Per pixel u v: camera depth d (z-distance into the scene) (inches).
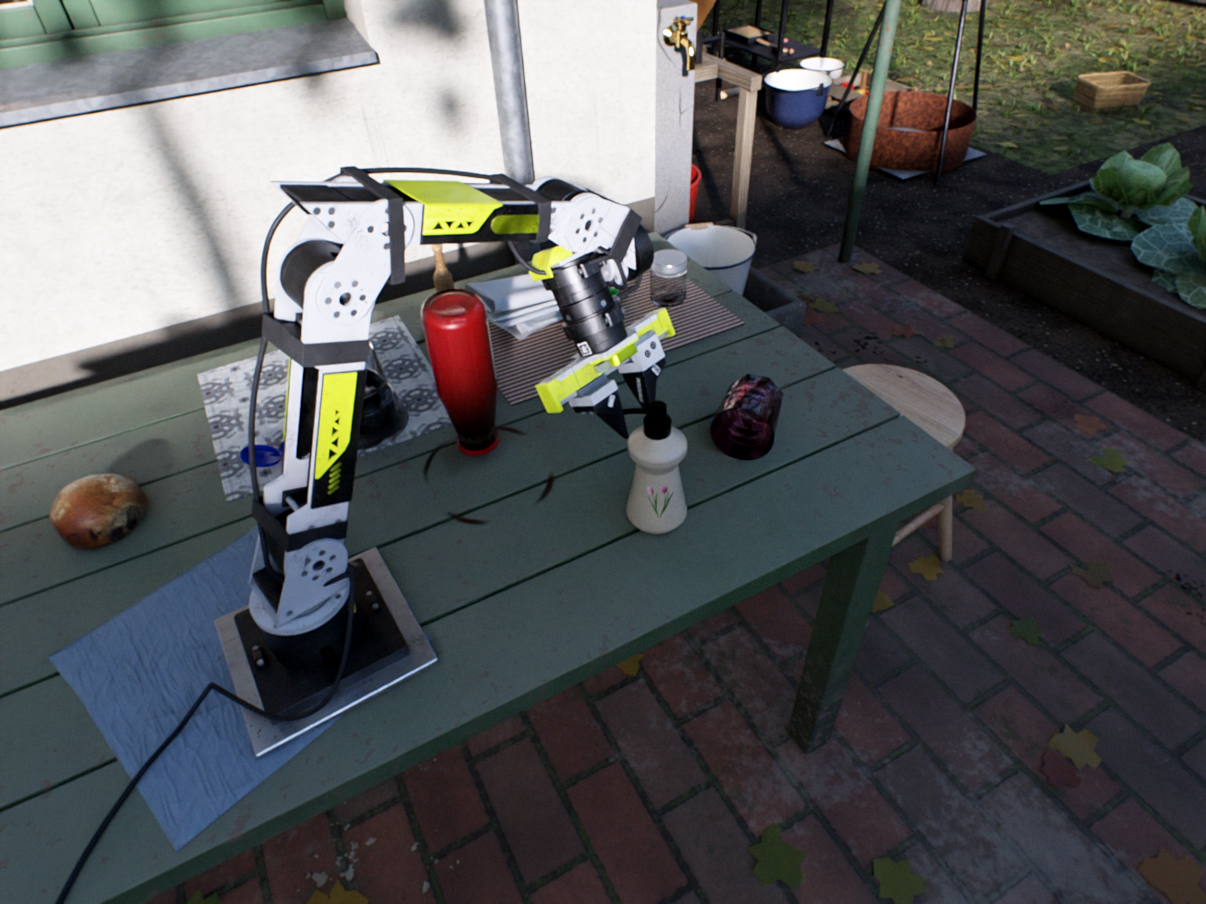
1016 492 77.73
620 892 51.13
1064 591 68.36
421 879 52.13
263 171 73.61
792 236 121.50
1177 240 99.15
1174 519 74.34
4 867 25.74
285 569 27.26
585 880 51.75
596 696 62.04
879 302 105.86
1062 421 85.77
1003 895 50.27
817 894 50.67
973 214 125.32
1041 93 169.01
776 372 45.34
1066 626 65.61
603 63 84.02
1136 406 87.33
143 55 68.63
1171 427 84.44
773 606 68.14
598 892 51.17
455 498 38.25
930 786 55.76
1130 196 104.49
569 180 90.19
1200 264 96.16
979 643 64.63
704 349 47.41
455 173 27.17
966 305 104.57
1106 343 96.81
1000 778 56.04
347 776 27.72
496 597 33.56
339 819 55.32
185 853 25.89
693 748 58.49
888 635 65.50
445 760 58.40
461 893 51.39
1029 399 88.89
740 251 96.94
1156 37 198.28
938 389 62.59
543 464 39.93
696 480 38.68
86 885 25.23
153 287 74.74
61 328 72.85
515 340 48.64
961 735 58.59
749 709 60.76
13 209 65.77
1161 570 69.77
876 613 67.23
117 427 43.39
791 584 69.90
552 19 78.67
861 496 37.48
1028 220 109.98
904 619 66.67
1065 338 97.93
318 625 28.60
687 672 63.43
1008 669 62.70
